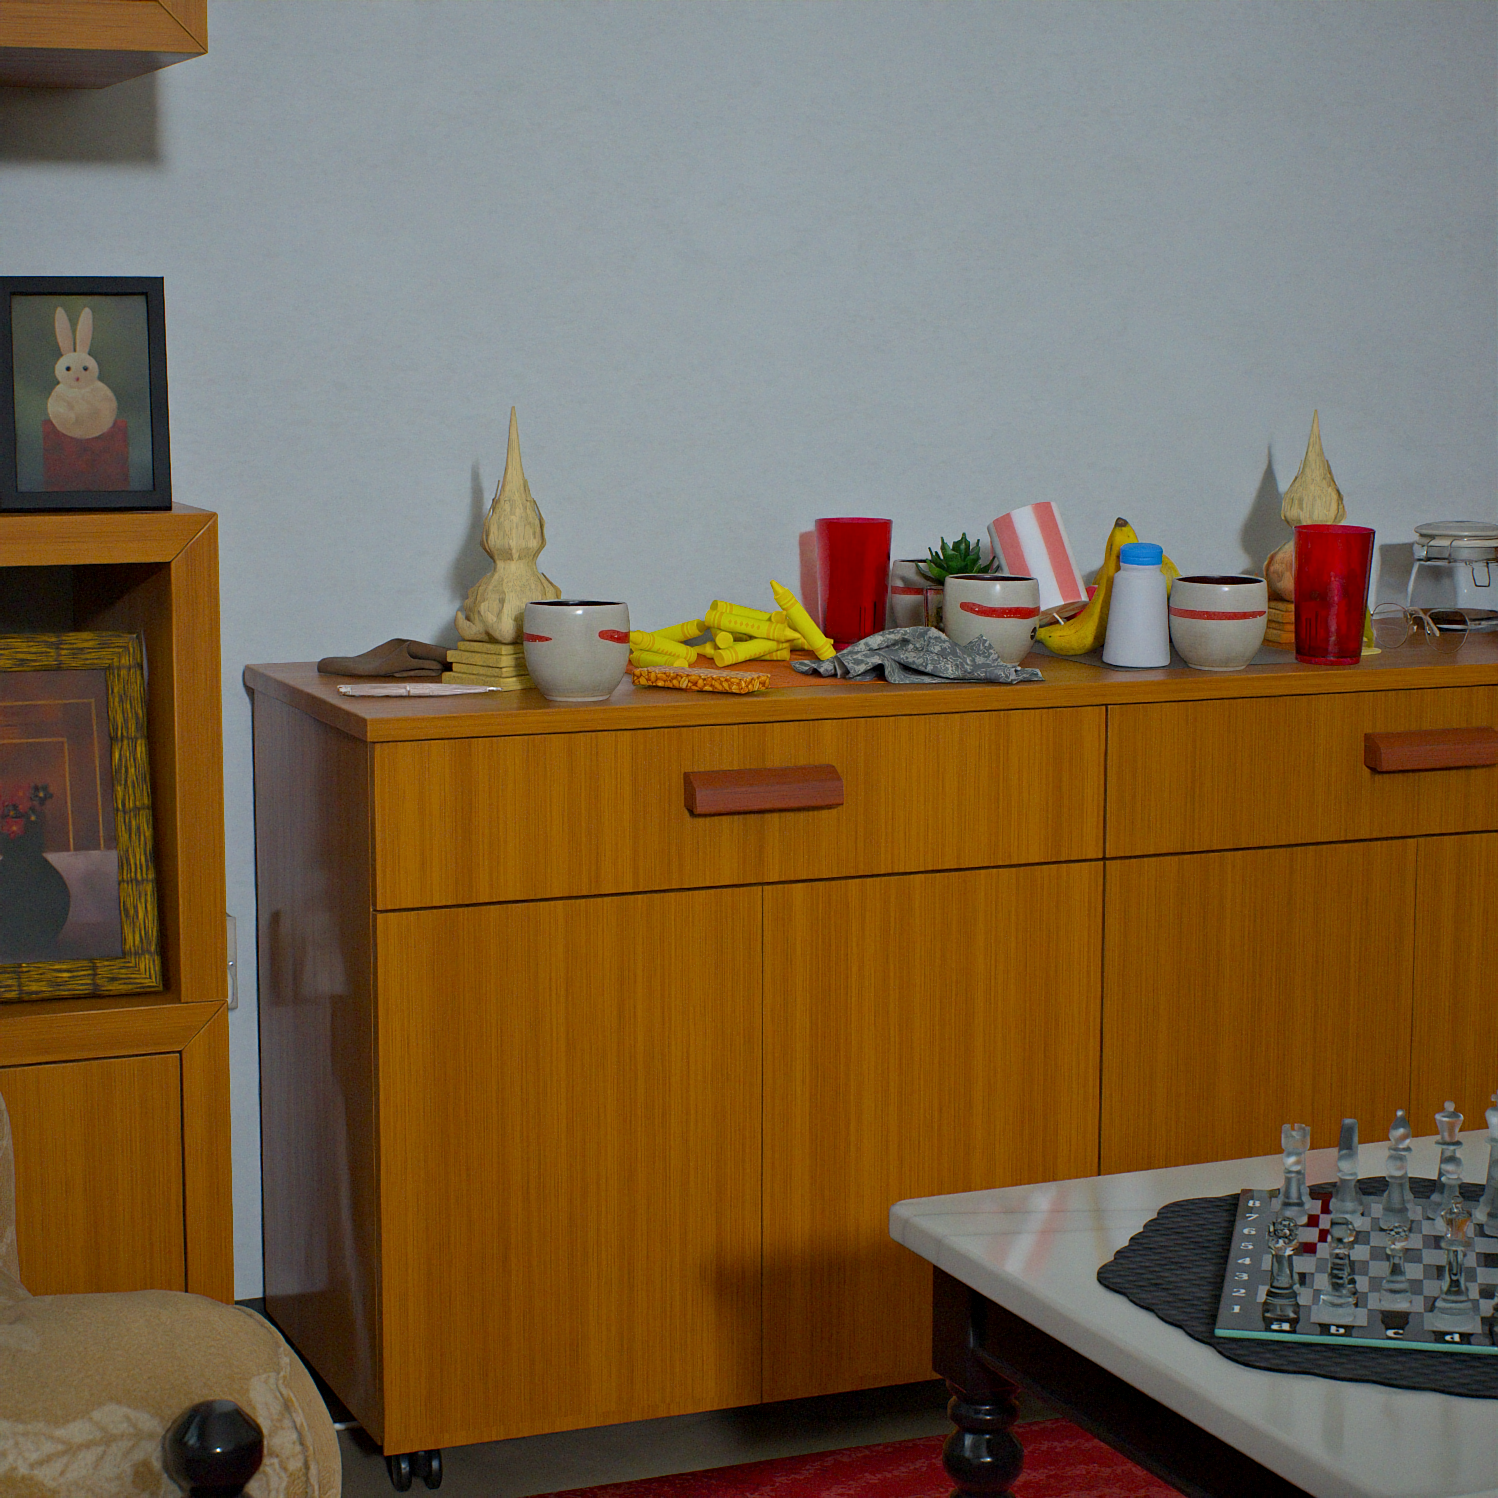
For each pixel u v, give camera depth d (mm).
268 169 2893
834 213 3111
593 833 2622
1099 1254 1859
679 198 3048
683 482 3086
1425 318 3387
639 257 3040
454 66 2947
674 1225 2696
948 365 3179
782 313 3104
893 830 2728
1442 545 3205
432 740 2559
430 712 2562
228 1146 2539
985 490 3213
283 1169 2904
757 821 2678
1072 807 2792
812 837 2699
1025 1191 1992
